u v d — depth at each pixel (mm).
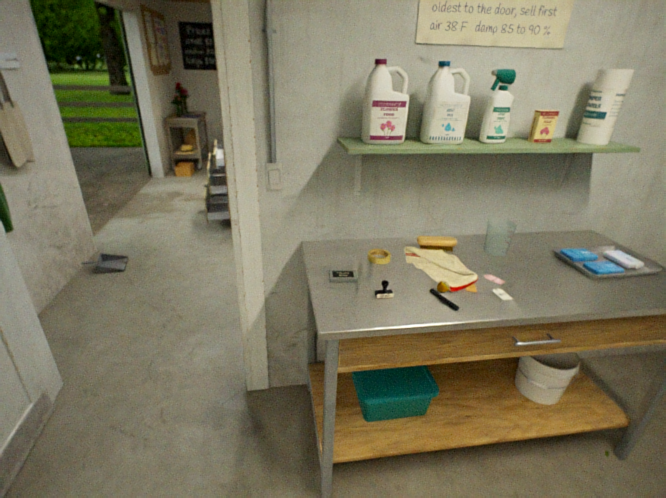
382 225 1748
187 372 2167
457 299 1306
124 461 1678
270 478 1627
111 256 3333
